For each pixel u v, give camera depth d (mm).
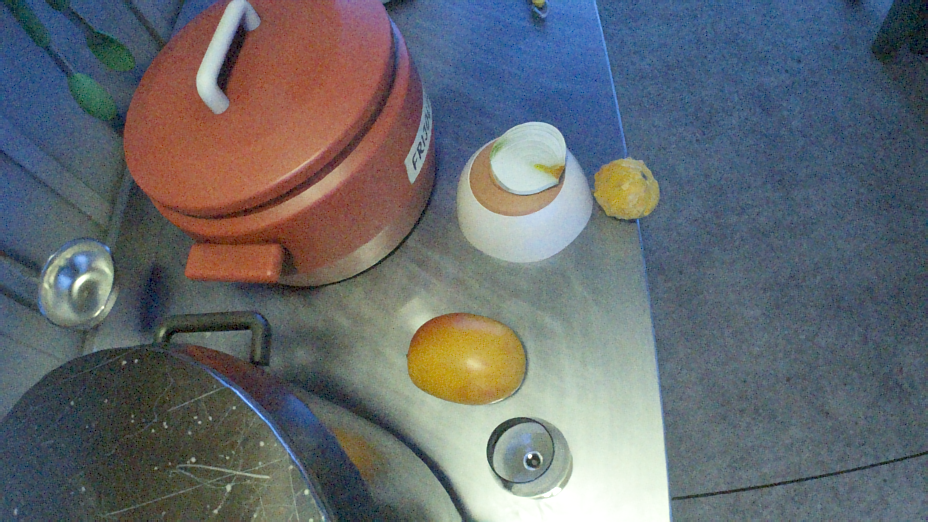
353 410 587
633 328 568
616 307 580
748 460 1267
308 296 653
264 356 383
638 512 493
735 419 1315
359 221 541
